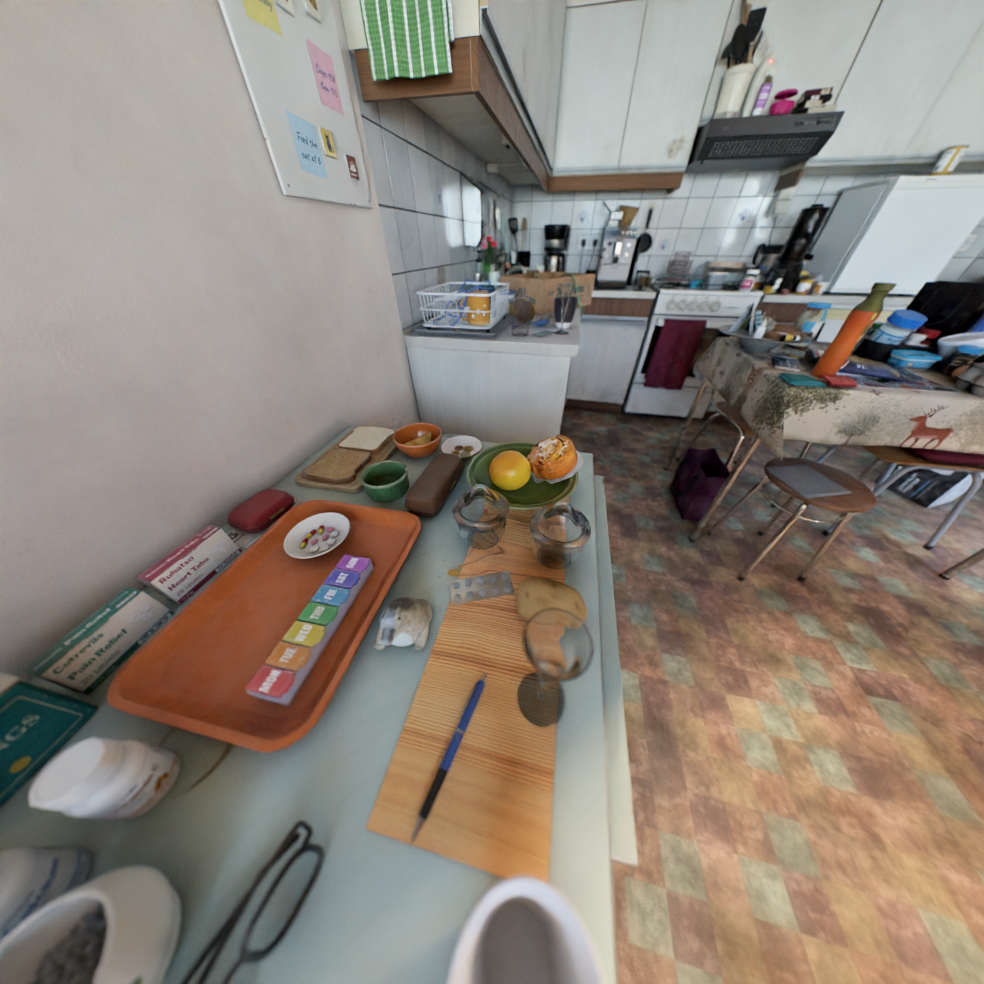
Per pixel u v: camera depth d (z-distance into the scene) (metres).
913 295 1.754
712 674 1.008
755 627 1.131
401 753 0.294
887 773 0.820
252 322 0.535
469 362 1.036
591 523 0.536
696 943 0.621
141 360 0.402
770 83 1.427
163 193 0.401
